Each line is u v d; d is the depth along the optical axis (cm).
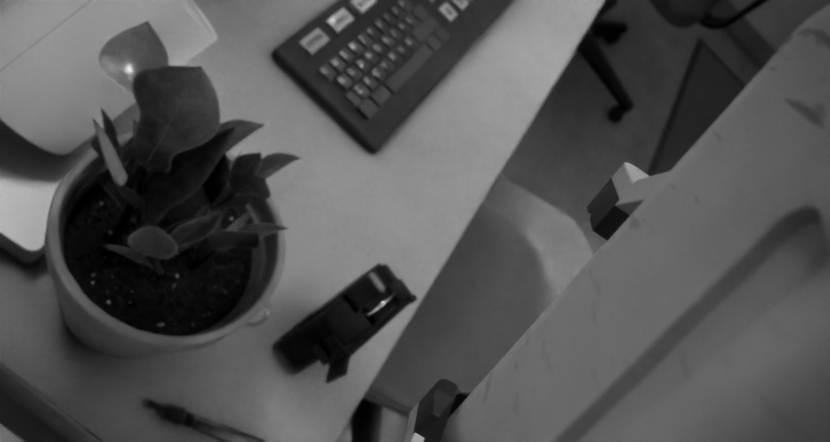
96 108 51.2
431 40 85.0
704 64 288.0
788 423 5.5
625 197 15.4
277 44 74.4
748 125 10.3
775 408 5.6
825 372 5.4
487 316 104.9
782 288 8.0
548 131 215.1
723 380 6.1
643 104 250.9
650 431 6.5
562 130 219.1
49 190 53.0
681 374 8.8
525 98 93.4
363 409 132.2
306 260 65.6
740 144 10.2
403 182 75.9
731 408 5.8
